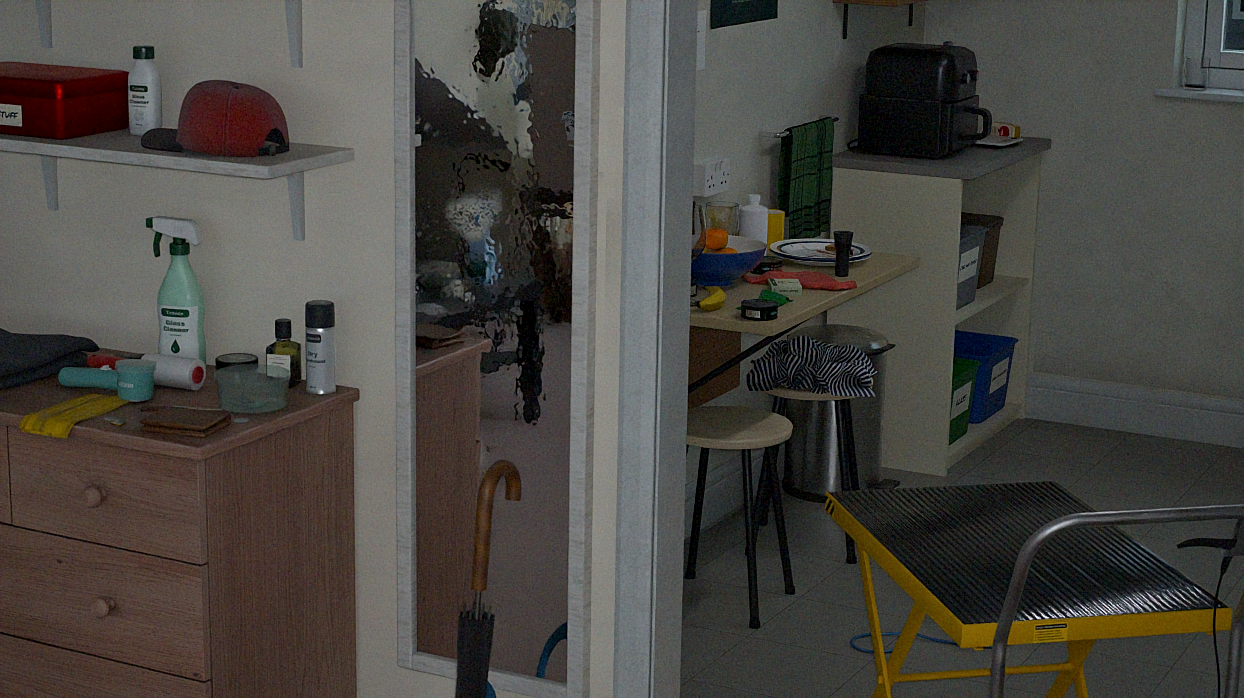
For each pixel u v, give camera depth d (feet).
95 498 11.289
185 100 11.765
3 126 12.230
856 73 21.441
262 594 11.683
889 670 12.846
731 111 18.978
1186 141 21.946
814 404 20.025
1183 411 22.456
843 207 21.030
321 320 11.943
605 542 11.723
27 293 13.277
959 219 20.534
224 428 11.334
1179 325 22.349
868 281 17.782
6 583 11.848
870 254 18.405
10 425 11.541
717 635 16.863
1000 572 12.011
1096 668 16.328
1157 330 22.465
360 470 12.378
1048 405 23.116
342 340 12.258
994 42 22.659
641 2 10.941
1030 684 16.002
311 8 11.917
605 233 11.353
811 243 18.836
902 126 20.941
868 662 16.373
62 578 11.647
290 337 12.144
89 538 11.500
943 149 20.813
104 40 12.621
